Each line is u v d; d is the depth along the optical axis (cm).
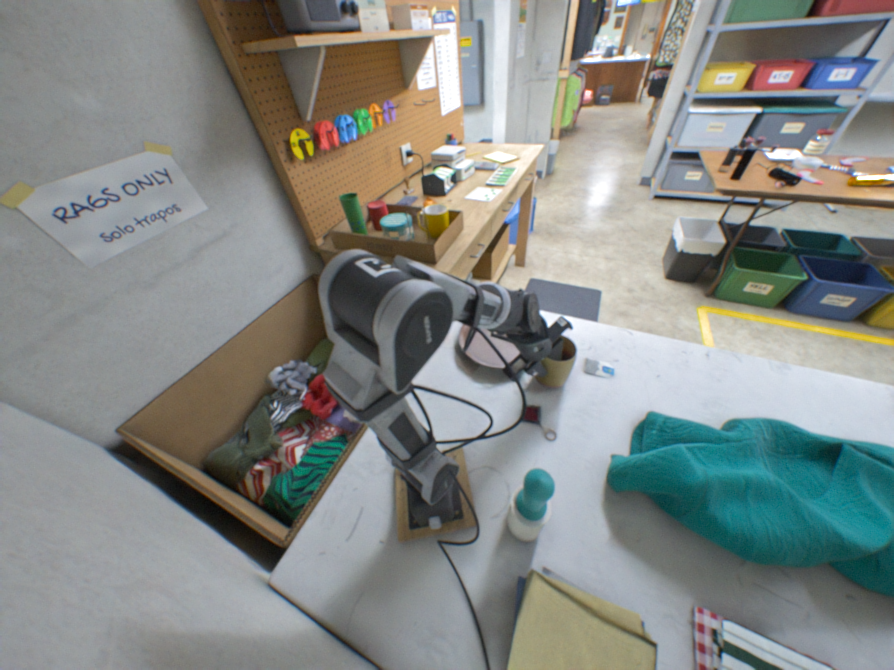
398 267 24.8
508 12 240.9
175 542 40.0
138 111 66.2
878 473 43.7
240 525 81.1
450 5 155.8
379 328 18.8
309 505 57.1
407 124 146.9
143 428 77.0
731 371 64.2
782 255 197.1
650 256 252.3
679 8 390.9
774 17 220.8
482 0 307.2
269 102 86.2
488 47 331.1
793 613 37.9
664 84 487.9
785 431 50.5
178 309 82.2
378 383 22.2
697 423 50.6
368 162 128.7
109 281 68.5
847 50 239.9
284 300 106.8
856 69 220.4
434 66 155.8
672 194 317.8
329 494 52.7
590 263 251.6
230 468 86.6
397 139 142.6
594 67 710.9
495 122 298.4
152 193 71.5
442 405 63.8
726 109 261.2
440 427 60.2
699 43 269.0
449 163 150.6
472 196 139.3
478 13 315.3
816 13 216.2
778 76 237.8
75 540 26.1
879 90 246.4
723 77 250.0
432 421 61.3
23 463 35.6
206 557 41.4
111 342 71.2
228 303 94.1
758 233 226.6
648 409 59.5
